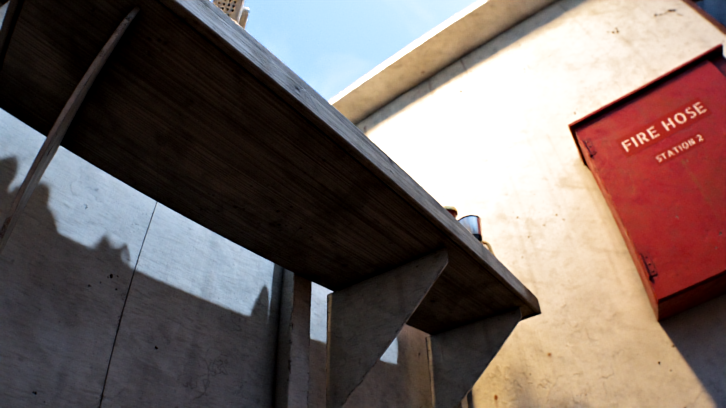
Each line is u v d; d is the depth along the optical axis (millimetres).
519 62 1747
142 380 492
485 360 945
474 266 767
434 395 986
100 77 393
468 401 1155
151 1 330
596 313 1023
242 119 458
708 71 867
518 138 1547
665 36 1237
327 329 790
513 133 1578
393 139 2114
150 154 497
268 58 424
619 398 857
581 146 1132
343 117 512
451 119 1881
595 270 1088
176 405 515
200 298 643
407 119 2119
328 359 746
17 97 399
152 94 420
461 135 1783
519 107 1620
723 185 735
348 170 535
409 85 2222
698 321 802
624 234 968
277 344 733
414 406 991
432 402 1069
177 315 592
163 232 639
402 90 2250
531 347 1112
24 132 486
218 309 663
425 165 1848
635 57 1305
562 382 991
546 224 1285
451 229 663
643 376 842
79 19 333
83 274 491
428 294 865
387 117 2255
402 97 2255
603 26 1484
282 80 427
